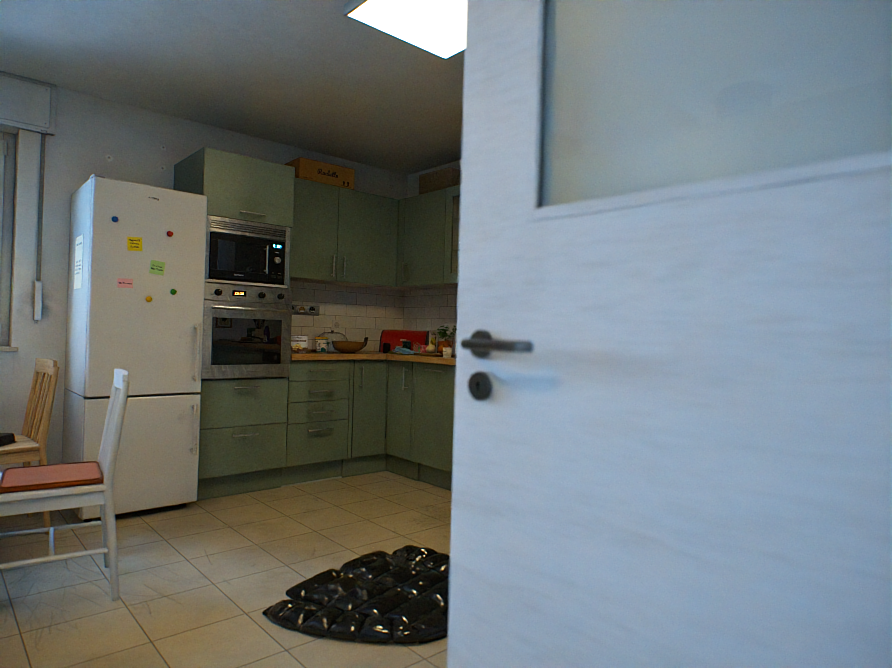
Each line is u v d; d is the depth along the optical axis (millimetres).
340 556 2818
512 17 1043
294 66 3207
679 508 802
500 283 1046
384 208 4774
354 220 4587
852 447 661
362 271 4642
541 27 998
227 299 3671
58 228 3592
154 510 3437
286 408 3967
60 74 3398
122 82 3485
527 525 988
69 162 3625
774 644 713
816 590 682
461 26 2655
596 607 890
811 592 686
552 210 965
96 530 3077
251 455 3810
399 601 2277
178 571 2592
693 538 787
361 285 4833
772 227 727
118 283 3206
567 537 930
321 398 4141
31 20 2799
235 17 2718
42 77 3447
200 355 3499
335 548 2920
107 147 3761
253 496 3782
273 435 3908
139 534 3036
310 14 2674
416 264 4677
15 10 2713
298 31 2829
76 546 2848
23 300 3481
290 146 4592
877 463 644
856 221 664
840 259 674
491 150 1071
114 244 3192
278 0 2567
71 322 3473
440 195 4482
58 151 3587
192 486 3478
